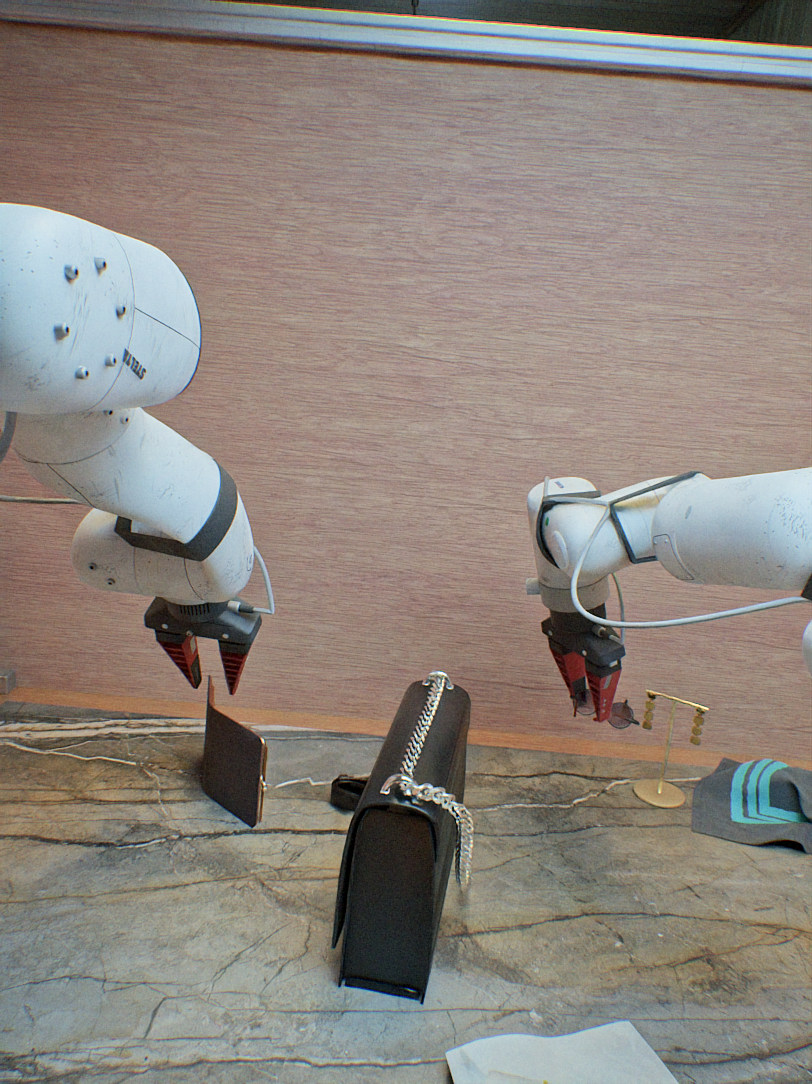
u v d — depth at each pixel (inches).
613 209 40.77
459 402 43.34
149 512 23.16
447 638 46.56
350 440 44.04
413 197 40.98
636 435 43.41
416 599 46.07
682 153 40.04
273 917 31.65
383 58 39.52
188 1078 24.84
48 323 13.35
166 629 33.64
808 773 42.00
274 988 28.37
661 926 32.97
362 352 42.90
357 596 46.16
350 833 27.13
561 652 39.46
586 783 42.95
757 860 37.75
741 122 39.62
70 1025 26.29
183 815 37.42
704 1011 28.97
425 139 40.32
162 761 41.62
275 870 34.29
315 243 41.68
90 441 20.96
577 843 37.85
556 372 42.78
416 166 40.63
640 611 45.75
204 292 42.47
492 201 40.89
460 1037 27.06
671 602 45.56
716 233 40.86
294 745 44.21
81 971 28.40
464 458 44.05
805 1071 26.93
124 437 21.79
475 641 46.54
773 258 41.04
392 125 40.22
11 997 27.14
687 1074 26.43
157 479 23.14
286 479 44.69
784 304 41.55
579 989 29.46
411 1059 26.11
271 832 36.74
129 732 44.11
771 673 46.34
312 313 42.52
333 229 41.48
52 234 13.49
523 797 41.17
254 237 41.72
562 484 35.81
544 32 37.96
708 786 42.90
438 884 28.13
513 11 142.91
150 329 16.59
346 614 46.44
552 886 34.78
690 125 39.73
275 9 38.15
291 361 43.15
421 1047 26.57
